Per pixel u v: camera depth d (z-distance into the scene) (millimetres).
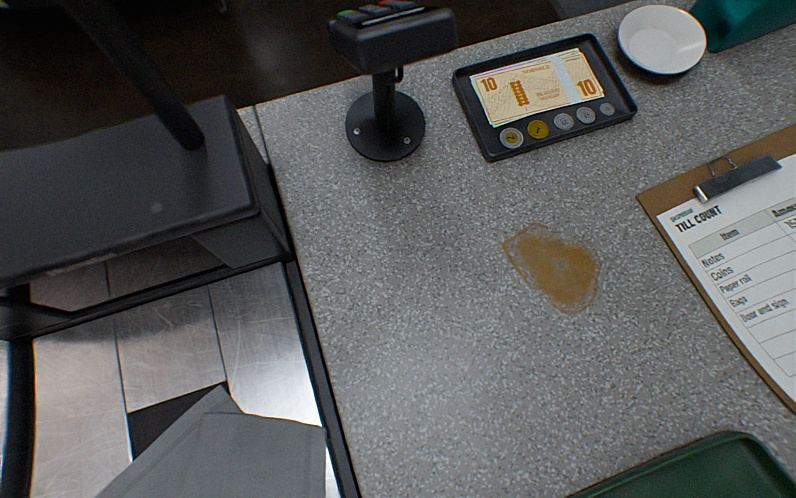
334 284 489
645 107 561
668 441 439
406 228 510
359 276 492
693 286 489
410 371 460
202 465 418
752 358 461
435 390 455
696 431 442
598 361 464
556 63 575
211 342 472
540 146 538
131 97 1588
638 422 445
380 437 441
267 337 473
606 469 431
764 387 456
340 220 513
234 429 434
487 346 468
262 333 474
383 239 506
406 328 474
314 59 1638
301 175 532
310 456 433
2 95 1584
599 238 506
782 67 577
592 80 566
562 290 486
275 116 557
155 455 434
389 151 535
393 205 519
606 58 567
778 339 467
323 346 469
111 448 439
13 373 465
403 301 483
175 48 1655
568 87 563
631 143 545
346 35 359
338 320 477
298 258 500
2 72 1613
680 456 415
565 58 577
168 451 436
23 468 452
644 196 519
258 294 488
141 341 472
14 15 1687
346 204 520
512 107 554
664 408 449
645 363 463
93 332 475
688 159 538
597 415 447
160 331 475
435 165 536
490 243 504
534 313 479
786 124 552
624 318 478
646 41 584
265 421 445
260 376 461
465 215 515
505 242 504
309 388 457
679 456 415
